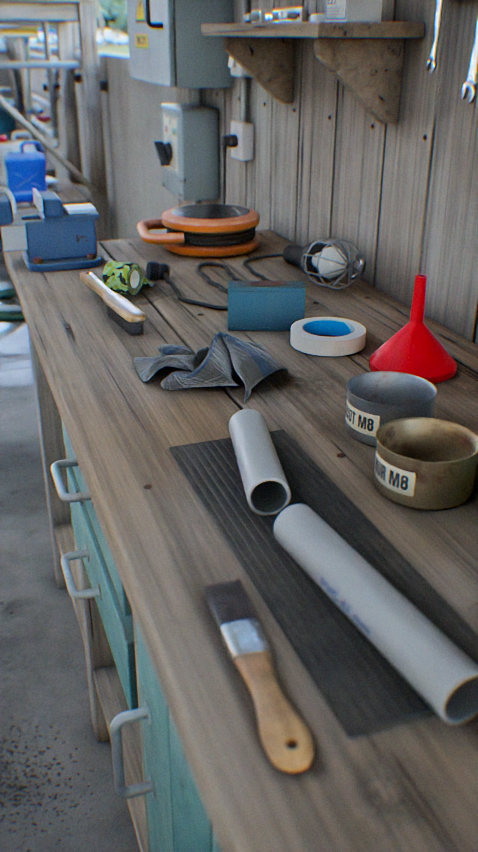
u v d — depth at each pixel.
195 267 1.661
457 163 1.247
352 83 1.334
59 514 2.026
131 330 1.306
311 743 0.532
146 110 3.085
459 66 1.209
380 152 1.460
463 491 0.818
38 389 1.877
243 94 2.008
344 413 1.025
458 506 0.824
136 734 1.430
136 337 1.276
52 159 5.818
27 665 1.860
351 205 1.592
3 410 3.114
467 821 0.493
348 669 0.606
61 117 5.133
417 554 0.748
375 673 0.602
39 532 2.355
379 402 1.016
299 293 1.278
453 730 0.558
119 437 0.960
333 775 0.524
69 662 1.869
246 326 1.303
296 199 1.841
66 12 3.501
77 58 4.315
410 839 0.482
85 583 1.489
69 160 4.400
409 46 1.326
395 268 1.467
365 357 1.204
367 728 0.555
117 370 1.151
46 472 1.969
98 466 0.896
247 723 0.563
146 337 1.276
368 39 1.313
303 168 1.779
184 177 2.280
